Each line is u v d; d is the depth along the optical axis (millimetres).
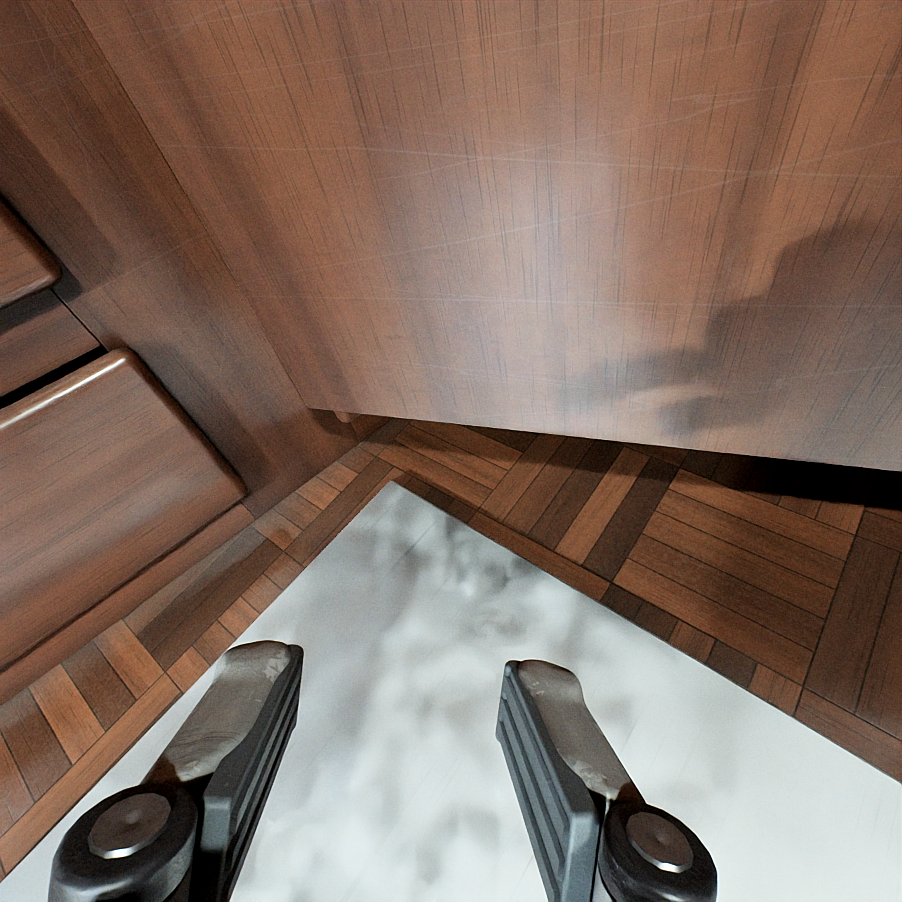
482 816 278
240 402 398
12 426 291
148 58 183
